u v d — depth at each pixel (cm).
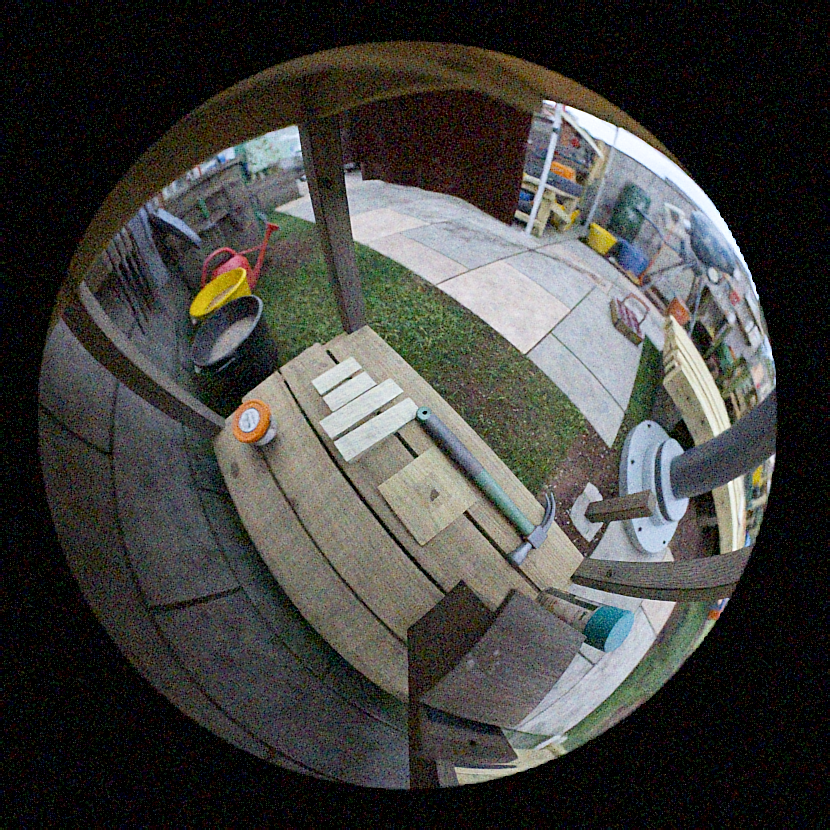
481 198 16.6
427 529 33.4
